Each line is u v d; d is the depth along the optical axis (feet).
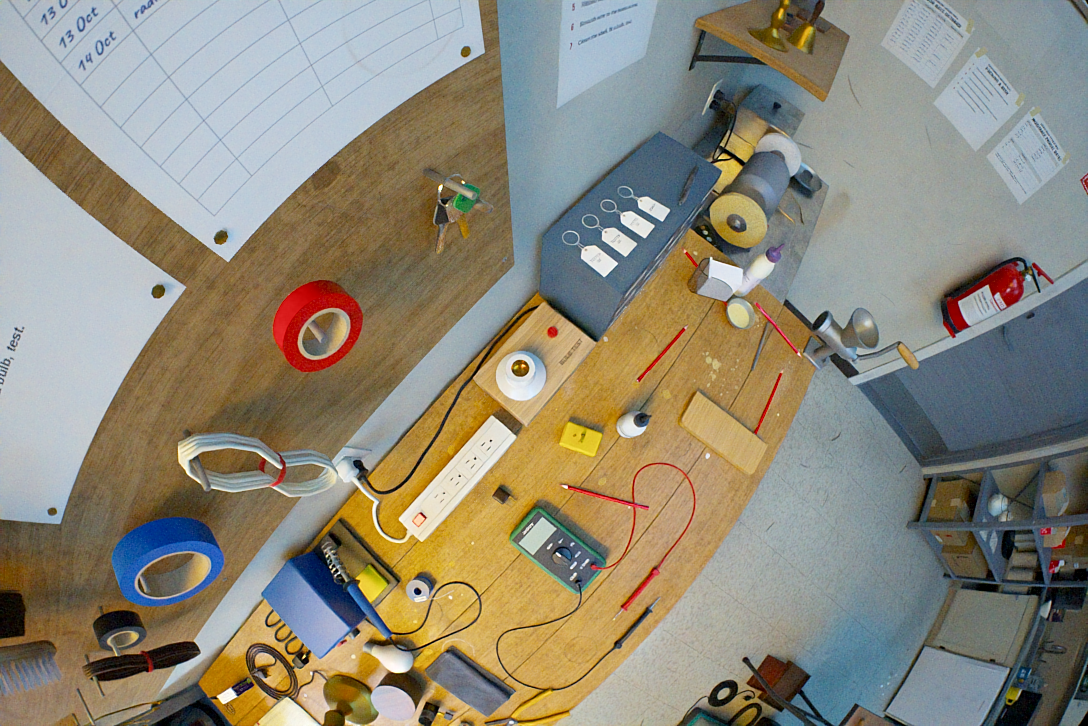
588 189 2.014
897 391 4.557
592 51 1.051
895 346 1.602
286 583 1.614
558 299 2.284
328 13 0.348
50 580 0.259
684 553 1.955
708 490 2.068
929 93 1.454
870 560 4.188
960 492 3.370
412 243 0.977
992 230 1.630
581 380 2.291
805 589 4.188
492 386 2.134
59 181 0.167
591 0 0.821
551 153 1.407
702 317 2.411
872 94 2.033
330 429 1.250
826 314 2.015
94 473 0.396
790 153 2.572
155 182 0.313
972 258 2.065
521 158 1.270
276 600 1.575
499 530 2.028
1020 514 2.173
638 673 3.981
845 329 1.895
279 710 1.505
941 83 1.256
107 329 0.347
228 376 0.680
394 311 1.132
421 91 0.621
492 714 1.638
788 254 2.965
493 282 1.618
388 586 1.873
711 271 2.178
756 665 3.844
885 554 4.176
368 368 1.221
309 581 1.644
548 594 1.907
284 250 0.629
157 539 0.538
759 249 2.972
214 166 0.388
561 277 2.019
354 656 1.745
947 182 1.895
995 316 2.029
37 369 0.226
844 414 5.044
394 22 0.445
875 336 1.763
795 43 1.322
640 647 4.120
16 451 0.193
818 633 3.886
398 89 0.573
